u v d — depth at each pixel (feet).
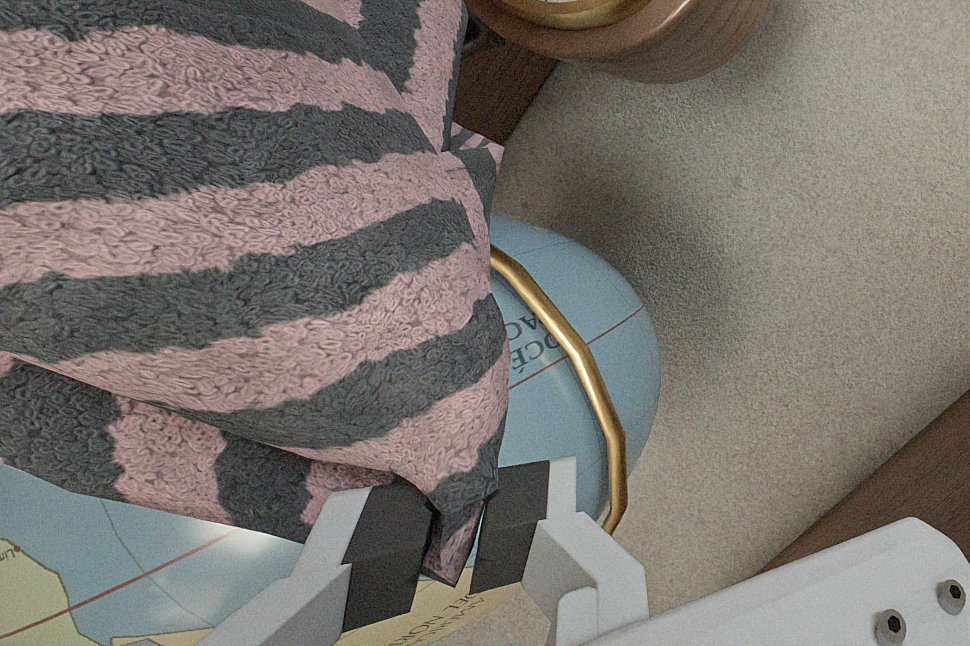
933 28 1.211
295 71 0.274
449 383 0.282
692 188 1.371
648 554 1.648
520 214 1.453
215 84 0.239
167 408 0.234
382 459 0.269
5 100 0.191
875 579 0.316
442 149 0.451
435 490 0.270
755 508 1.558
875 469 1.477
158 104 0.221
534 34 0.669
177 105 0.226
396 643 0.650
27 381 0.238
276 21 0.275
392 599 0.259
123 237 0.211
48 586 0.480
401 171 0.309
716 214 1.377
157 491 0.255
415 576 0.267
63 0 0.203
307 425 0.250
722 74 1.297
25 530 0.478
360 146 0.291
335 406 0.254
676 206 1.387
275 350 0.240
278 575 0.536
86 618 0.488
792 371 1.446
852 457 1.479
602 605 0.260
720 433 1.519
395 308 0.275
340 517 0.252
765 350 1.443
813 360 1.430
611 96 1.346
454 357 0.289
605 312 0.885
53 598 0.481
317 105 0.278
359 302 0.263
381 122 0.314
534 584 0.296
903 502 1.164
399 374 0.269
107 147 0.208
